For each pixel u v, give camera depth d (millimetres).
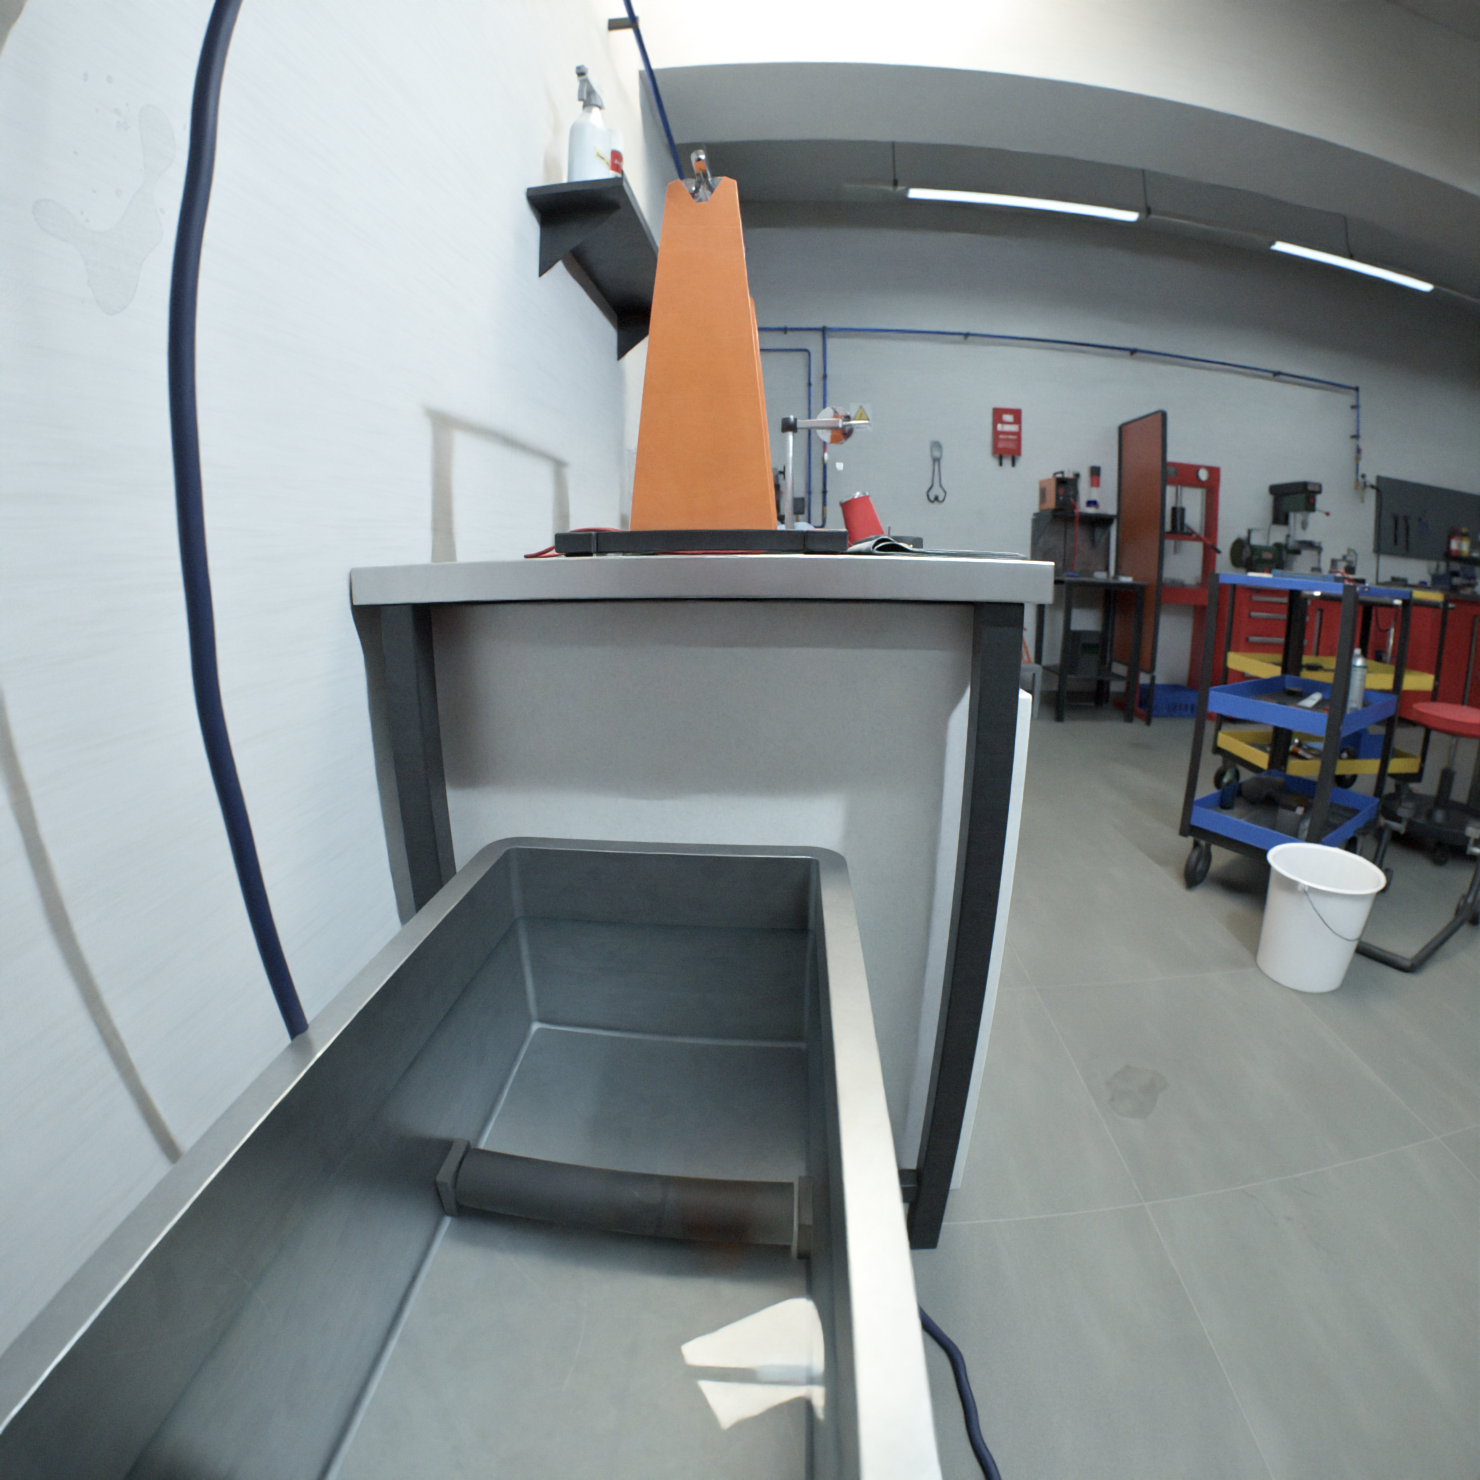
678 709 747
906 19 1576
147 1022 381
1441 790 1844
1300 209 2988
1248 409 3885
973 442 4074
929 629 715
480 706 759
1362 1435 419
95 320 320
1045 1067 1163
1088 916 1705
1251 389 3854
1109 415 3975
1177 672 4280
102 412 341
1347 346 3715
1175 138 1762
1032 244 3779
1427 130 1464
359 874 675
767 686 736
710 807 767
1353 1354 517
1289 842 1512
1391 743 1671
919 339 3962
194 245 228
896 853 767
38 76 222
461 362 864
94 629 354
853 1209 251
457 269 818
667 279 624
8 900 284
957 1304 718
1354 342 3702
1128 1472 468
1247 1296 644
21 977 286
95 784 356
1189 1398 534
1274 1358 550
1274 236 2766
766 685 736
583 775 768
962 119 1872
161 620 414
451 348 831
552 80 1045
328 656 626
